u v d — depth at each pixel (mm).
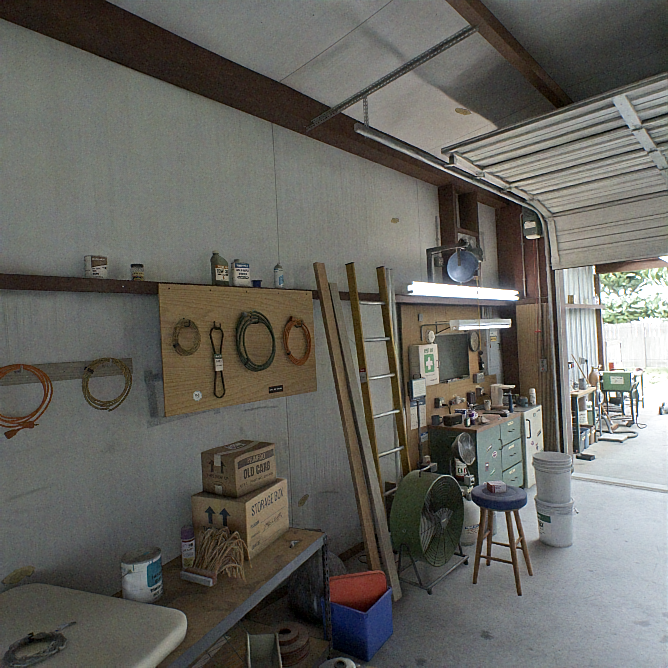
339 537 3925
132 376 2700
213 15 2622
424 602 3273
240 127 3327
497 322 5145
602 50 3364
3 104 2288
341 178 4112
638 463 6210
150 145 2832
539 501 4040
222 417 3126
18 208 2322
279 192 3572
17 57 2342
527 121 3390
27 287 2153
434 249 4778
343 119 3830
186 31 2732
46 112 2427
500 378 6356
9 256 2290
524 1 2807
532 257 5995
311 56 3074
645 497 5004
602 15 2989
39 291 2383
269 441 3414
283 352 3250
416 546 3400
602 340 9856
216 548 2200
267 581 2201
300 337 3373
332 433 3896
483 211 6163
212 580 2091
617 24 3090
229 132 3255
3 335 2260
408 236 4839
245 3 2557
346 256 4120
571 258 5633
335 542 3889
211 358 2831
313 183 3852
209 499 2501
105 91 2654
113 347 2633
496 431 4867
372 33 2922
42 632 1724
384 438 4412
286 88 3379
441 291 4727
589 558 3767
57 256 2445
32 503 2315
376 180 4477
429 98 3715
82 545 2470
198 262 3045
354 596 2888
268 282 3473
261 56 3014
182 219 2967
